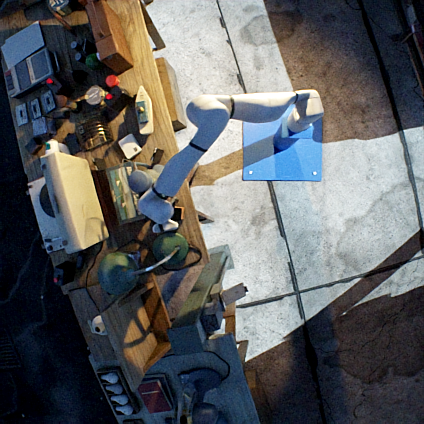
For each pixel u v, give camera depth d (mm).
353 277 1925
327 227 1901
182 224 1219
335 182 1863
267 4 1770
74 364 2252
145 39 1146
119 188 1187
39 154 1256
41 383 2329
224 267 1719
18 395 2386
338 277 1931
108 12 1012
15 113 1248
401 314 1910
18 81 1163
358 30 1725
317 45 1770
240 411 1298
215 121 716
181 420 1010
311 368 2028
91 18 996
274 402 2094
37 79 1153
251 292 2007
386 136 1790
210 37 1838
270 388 2082
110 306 1002
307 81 1807
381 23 1700
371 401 2010
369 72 1752
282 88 1830
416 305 1890
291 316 1997
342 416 2051
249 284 2002
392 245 1865
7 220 2164
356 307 1940
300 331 2003
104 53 1007
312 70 1794
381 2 1681
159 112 1176
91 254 1281
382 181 1827
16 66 1157
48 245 1163
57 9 1111
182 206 1210
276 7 1766
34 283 2200
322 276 1942
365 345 1964
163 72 1642
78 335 2209
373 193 1842
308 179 1867
